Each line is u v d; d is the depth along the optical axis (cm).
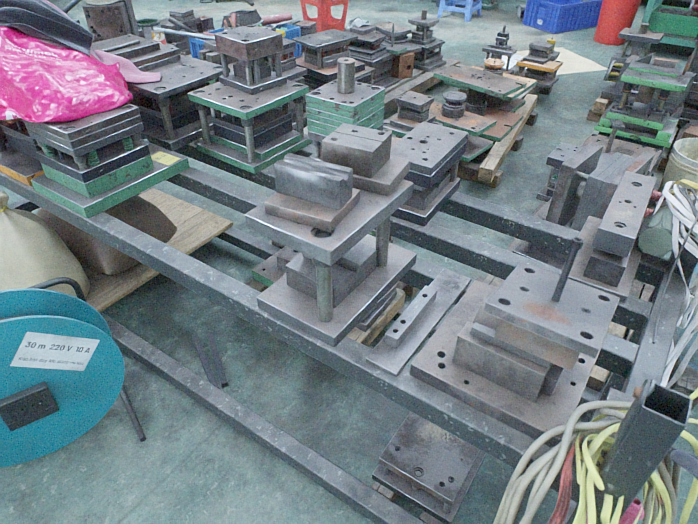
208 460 142.3
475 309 100.6
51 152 132.1
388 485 129.0
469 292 104.5
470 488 136.7
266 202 89.0
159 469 140.0
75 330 125.3
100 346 131.9
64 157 130.7
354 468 140.9
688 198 106.0
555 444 79.4
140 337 178.2
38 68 123.6
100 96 128.3
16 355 119.6
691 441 77.7
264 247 203.0
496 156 258.3
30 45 129.9
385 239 106.2
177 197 251.1
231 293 108.0
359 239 88.9
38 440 135.8
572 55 437.9
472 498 134.6
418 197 127.0
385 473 129.9
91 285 181.4
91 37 140.3
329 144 95.1
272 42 145.4
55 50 131.7
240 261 212.1
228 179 265.5
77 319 137.1
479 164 266.4
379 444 146.7
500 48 347.5
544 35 488.4
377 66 328.8
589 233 123.2
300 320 98.0
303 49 393.8
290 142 157.0
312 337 98.4
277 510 131.6
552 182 219.1
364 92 132.8
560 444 76.7
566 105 350.1
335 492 127.9
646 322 104.6
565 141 305.4
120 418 152.6
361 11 556.4
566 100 357.4
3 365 119.0
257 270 175.9
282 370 167.4
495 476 139.5
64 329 123.4
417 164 119.2
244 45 139.4
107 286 181.1
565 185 169.1
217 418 152.9
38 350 122.2
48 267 156.1
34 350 121.6
